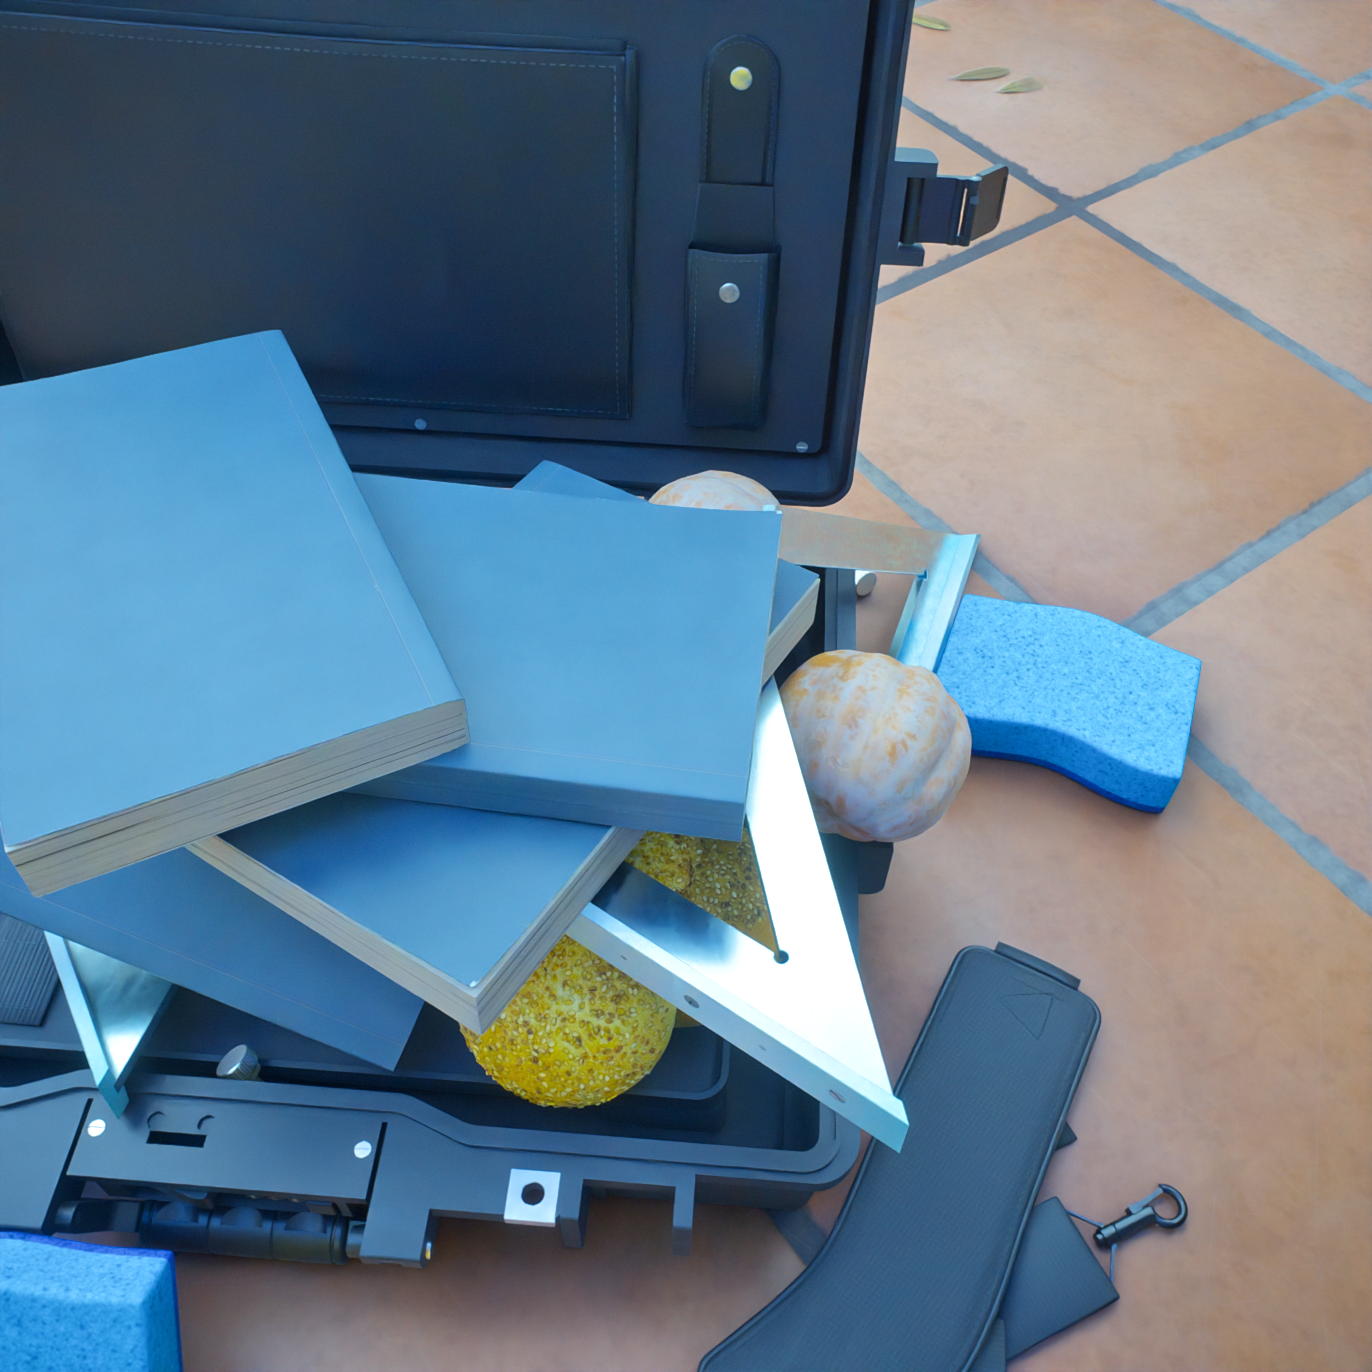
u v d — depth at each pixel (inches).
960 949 19.21
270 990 15.61
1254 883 19.97
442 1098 17.24
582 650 14.77
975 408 26.75
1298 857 20.26
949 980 18.49
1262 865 20.16
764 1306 16.18
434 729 13.44
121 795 12.35
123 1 17.97
